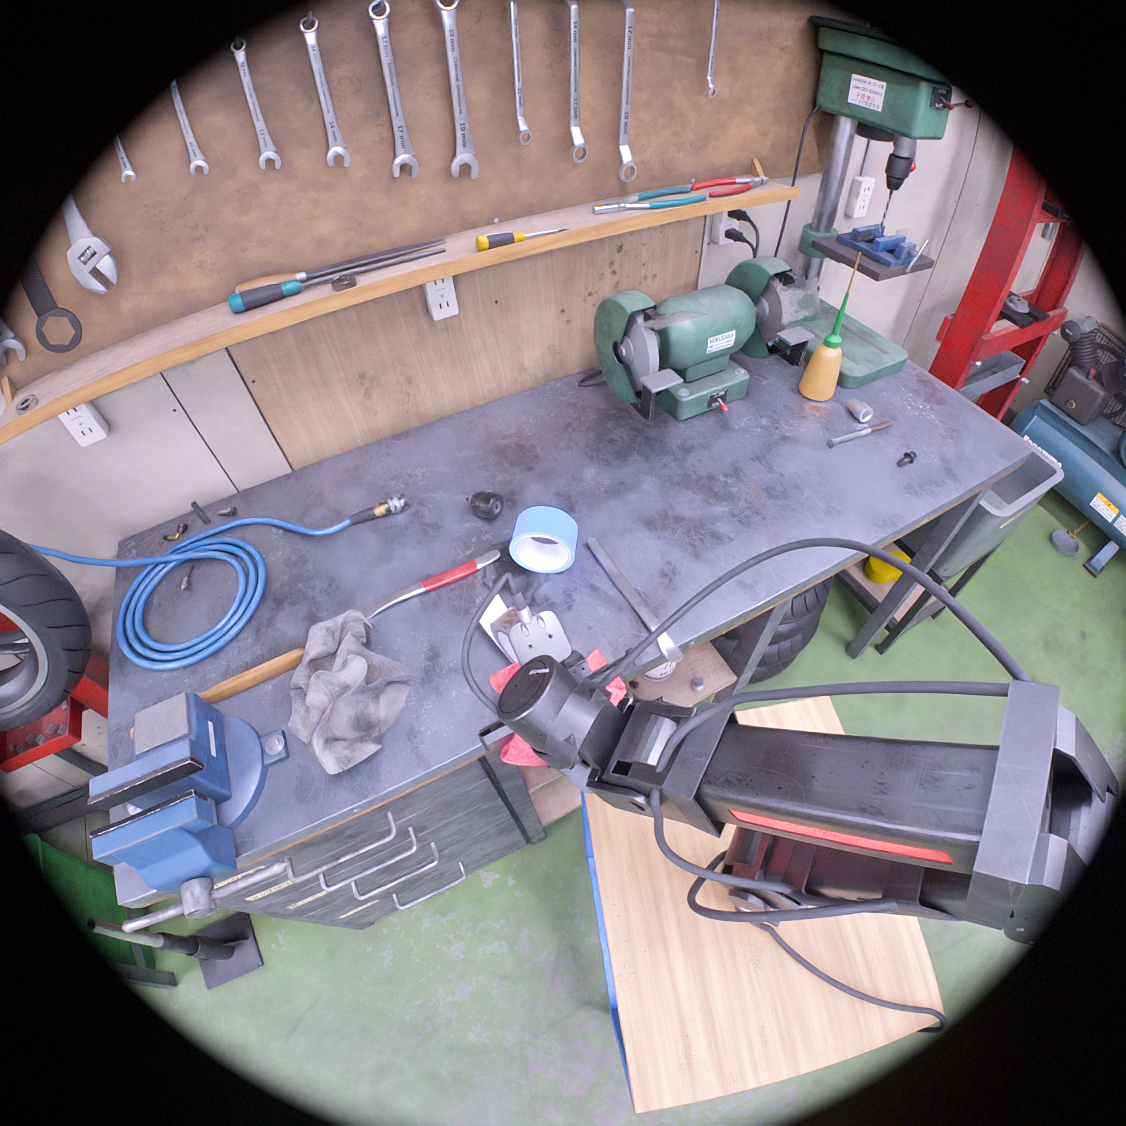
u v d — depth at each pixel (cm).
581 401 105.8
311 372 86.8
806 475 89.8
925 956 45.6
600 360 99.1
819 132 93.1
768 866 39.8
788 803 27.1
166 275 64.7
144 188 56.1
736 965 47.3
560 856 130.2
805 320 115.2
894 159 80.4
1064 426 169.6
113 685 70.9
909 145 77.6
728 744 32.2
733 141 87.8
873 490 86.9
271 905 76.0
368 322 85.5
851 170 105.4
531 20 62.2
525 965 115.3
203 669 72.2
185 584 81.1
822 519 83.5
